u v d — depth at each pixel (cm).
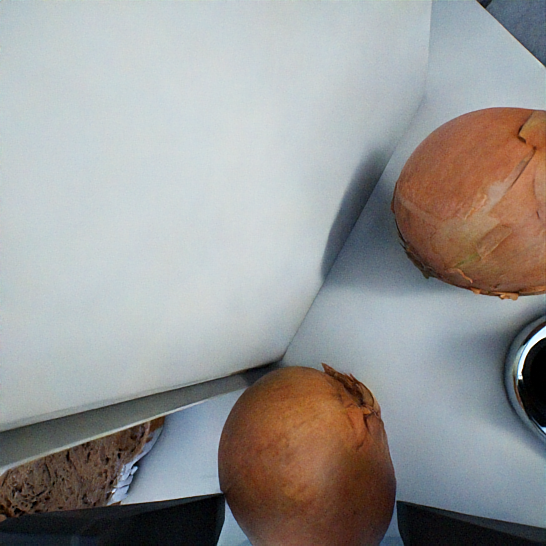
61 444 6.5
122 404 9.1
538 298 14.5
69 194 5.0
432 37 18.8
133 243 6.4
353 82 10.8
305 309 17.9
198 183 7.1
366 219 18.3
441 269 11.9
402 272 17.0
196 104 6.2
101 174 5.3
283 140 9.0
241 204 8.8
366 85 11.7
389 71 12.8
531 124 9.6
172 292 8.1
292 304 15.8
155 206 6.5
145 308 7.5
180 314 8.7
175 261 7.6
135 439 20.2
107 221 5.7
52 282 5.4
